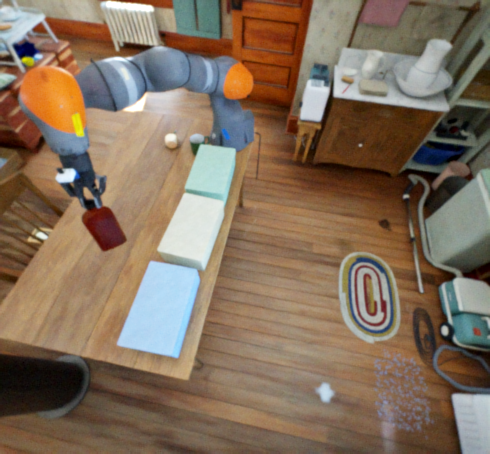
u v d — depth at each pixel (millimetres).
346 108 1939
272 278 1891
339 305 1801
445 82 1806
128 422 1432
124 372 1557
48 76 604
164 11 3250
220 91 1146
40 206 2169
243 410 1474
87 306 1023
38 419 1429
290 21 2288
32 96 609
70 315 1003
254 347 1647
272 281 1879
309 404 1497
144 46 3621
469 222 1675
